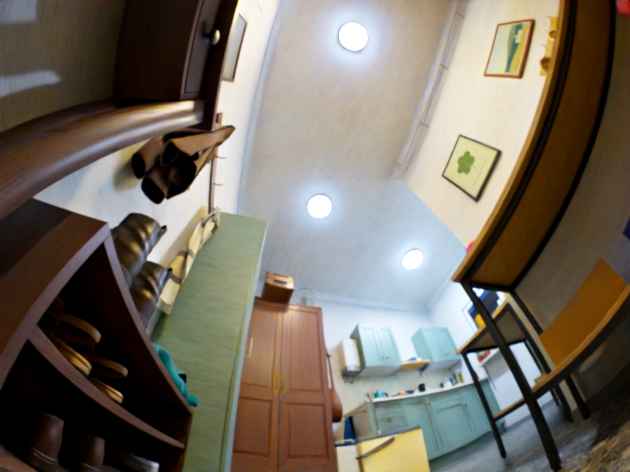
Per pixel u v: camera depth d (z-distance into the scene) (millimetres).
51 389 177
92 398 137
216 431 581
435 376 2801
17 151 60
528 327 763
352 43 1716
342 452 1381
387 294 3774
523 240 737
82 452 98
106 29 211
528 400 357
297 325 2382
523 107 889
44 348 82
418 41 1712
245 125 1957
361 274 3460
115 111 194
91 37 186
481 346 1307
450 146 1678
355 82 2003
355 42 1707
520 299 831
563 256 637
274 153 2394
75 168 137
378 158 2476
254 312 2348
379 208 2840
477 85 1306
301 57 1842
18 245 92
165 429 487
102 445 134
